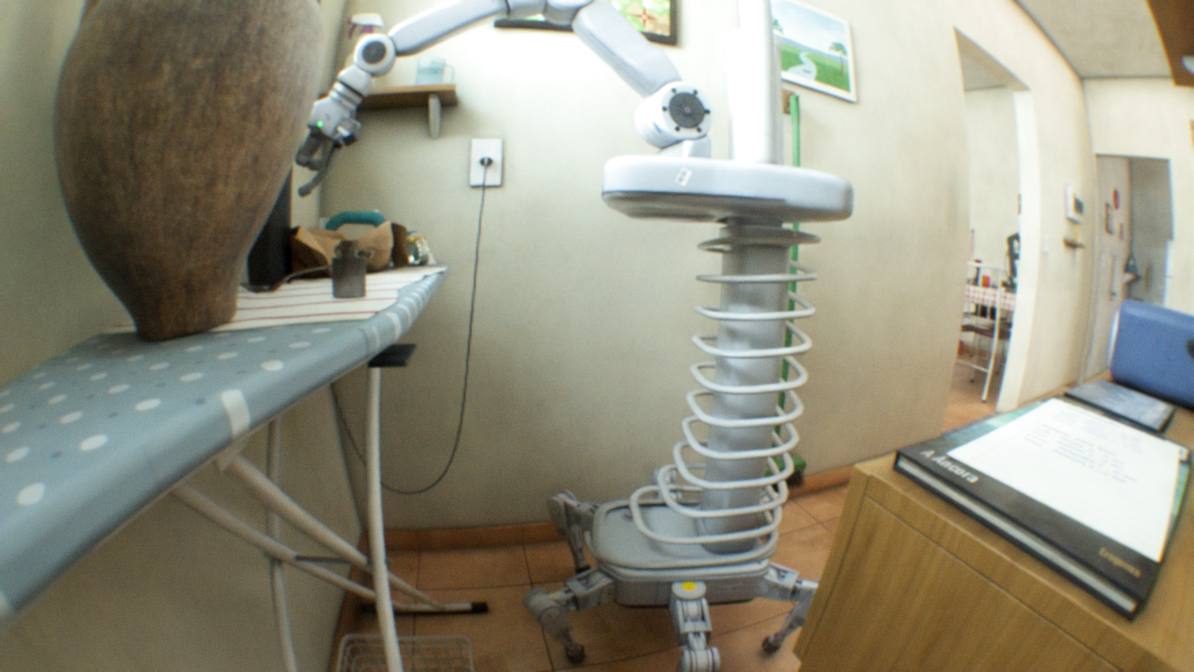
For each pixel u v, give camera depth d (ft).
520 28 3.280
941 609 0.503
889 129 4.563
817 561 3.929
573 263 3.872
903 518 0.622
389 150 3.224
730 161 2.046
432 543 3.988
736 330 2.634
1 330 0.280
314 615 2.168
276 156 0.744
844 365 4.999
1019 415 0.801
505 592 3.543
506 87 3.381
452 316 3.671
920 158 4.800
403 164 3.287
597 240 3.888
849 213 2.103
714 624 3.215
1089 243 7.506
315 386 0.669
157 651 0.643
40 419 0.211
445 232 3.513
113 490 0.216
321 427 3.107
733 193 2.042
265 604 1.599
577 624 3.224
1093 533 0.341
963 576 0.479
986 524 0.491
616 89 3.640
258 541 1.102
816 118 4.245
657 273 4.102
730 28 3.778
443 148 3.356
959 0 4.613
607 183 2.135
